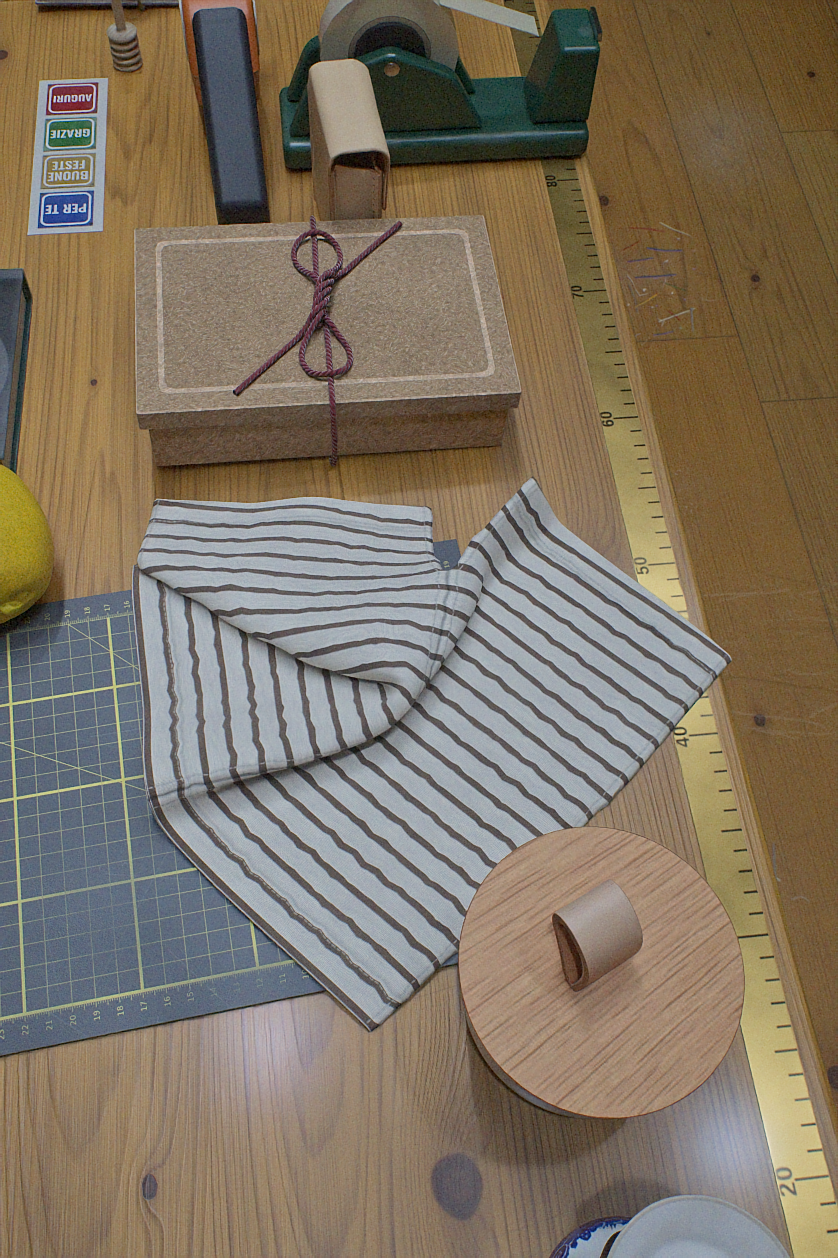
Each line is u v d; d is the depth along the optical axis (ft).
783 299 6.631
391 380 2.096
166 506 2.138
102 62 2.766
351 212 2.300
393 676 1.855
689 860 1.853
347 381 2.088
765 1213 1.610
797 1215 1.608
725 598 5.653
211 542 2.076
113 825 1.845
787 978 1.767
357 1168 1.623
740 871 1.843
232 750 1.823
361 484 2.191
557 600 2.064
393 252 2.250
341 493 2.179
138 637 1.995
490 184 2.599
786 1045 1.717
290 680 1.957
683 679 1.990
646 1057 1.475
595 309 2.420
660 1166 1.635
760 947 1.786
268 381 2.075
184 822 1.832
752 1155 1.645
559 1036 1.483
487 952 1.528
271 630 1.945
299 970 1.744
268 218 2.438
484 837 1.836
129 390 2.285
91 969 1.736
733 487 5.978
